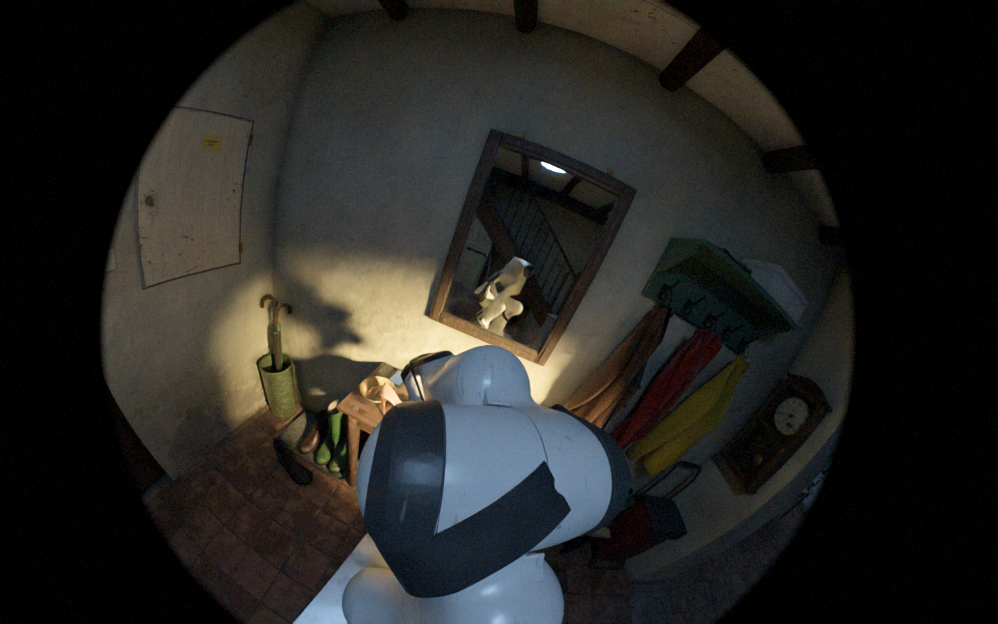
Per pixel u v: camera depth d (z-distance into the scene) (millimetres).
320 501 1020
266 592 498
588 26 405
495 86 603
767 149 412
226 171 588
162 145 274
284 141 777
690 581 966
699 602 772
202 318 741
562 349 936
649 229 695
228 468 875
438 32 526
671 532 843
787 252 546
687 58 300
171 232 468
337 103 690
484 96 624
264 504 846
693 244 562
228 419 1019
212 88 321
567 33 465
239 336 997
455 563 90
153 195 334
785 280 458
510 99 616
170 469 586
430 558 89
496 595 95
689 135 525
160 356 547
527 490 111
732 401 855
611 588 975
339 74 631
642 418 860
